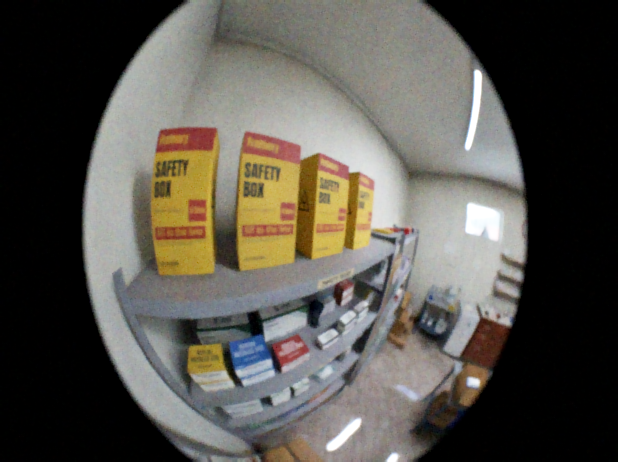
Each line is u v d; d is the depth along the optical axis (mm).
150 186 201
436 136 810
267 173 280
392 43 243
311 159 382
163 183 146
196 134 172
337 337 512
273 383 302
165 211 158
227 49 299
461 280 1087
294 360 369
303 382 496
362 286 1406
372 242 662
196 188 196
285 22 263
